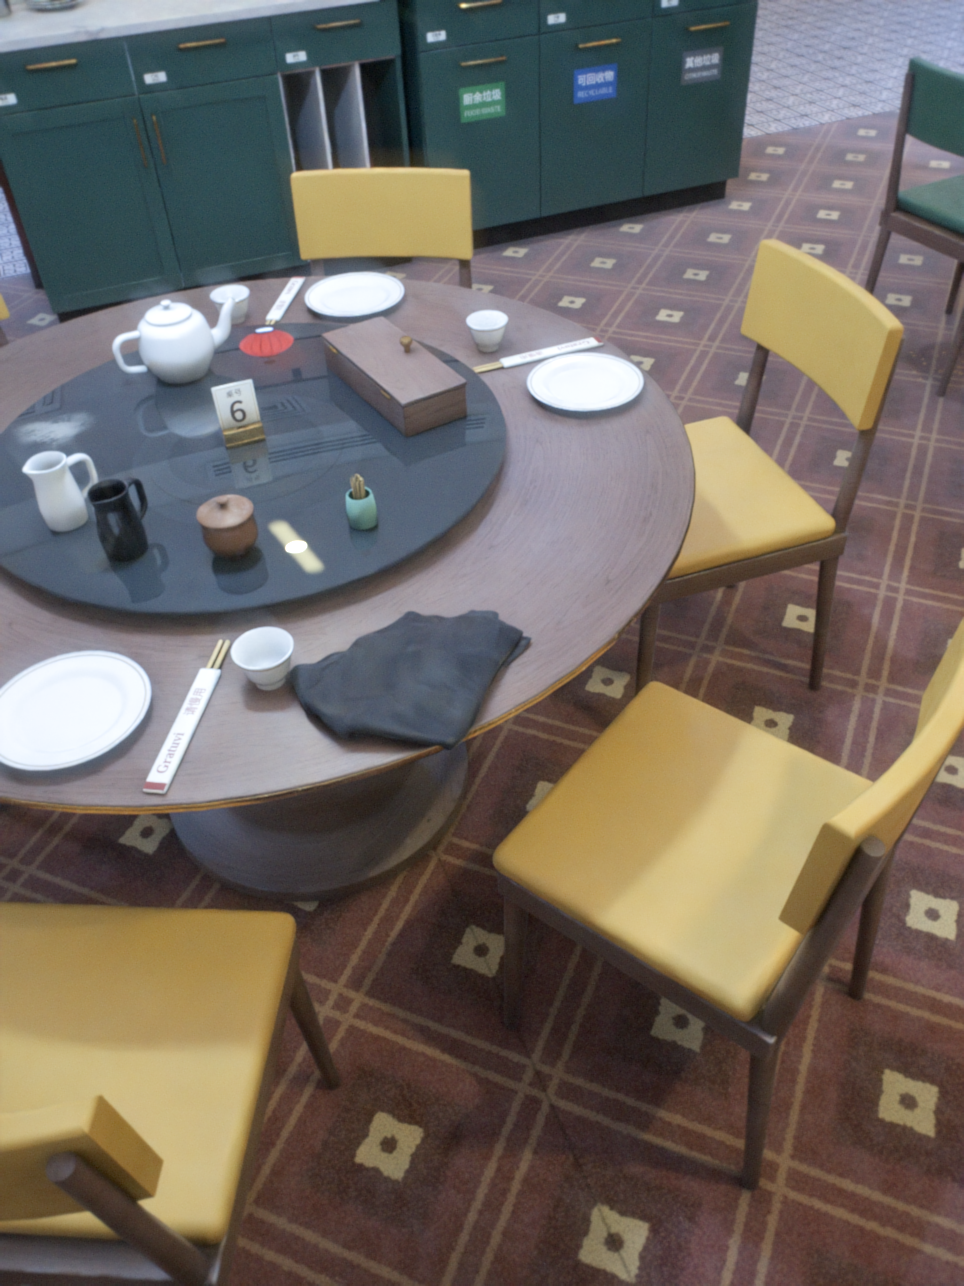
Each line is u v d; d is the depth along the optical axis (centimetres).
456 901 189.5
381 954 182.2
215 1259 109.0
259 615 134.8
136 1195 91.0
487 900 189.4
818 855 100.2
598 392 171.5
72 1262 109.4
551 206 401.9
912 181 441.4
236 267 370.7
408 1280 144.7
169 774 114.5
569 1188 152.6
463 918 186.9
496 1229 149.0
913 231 302.8
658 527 145.0
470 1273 145.0
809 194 435.6
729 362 332.8
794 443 296.4
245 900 191.6
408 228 240.5
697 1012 130.2
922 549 258.6
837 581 251.0
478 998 175.3
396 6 339.0
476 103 367.4
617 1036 169.4
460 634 126.7
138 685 123.7
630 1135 157.8
